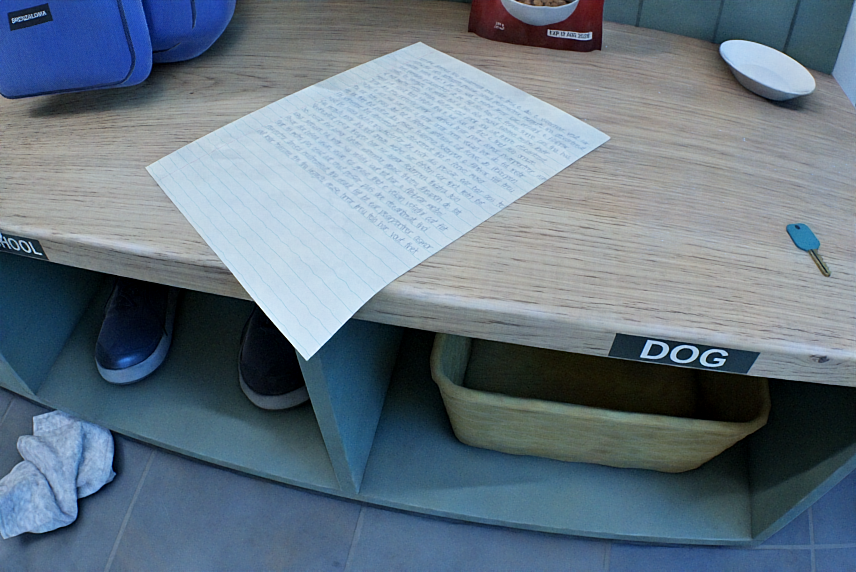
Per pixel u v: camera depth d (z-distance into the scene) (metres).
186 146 0.423
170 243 0.353
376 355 0.631
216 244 0.352
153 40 0.472
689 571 0.630
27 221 0.370
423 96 0.468
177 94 0.483
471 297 0.327
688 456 0.596
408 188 0.388
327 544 0.663
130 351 0.691
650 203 0.384
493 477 0.647
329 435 0.528
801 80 0.504
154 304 0.741
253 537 0.663
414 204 0.377
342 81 0.486
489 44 0.540
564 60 0.522
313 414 0.699
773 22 0.541
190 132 0.439
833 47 0.537
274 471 0.645
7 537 0.587
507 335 0.339
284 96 0.472
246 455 0.657
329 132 0.433
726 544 0.590
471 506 0.623
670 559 0.643
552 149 0.421
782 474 0.546
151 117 0.458
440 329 0.347
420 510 0.630
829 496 0.679
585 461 0.653
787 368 0.315
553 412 0.542
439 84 0.482
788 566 0.617
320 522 0.682
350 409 0.547
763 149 0.438
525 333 0.335
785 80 0.518
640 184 0.397
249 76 0.499
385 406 0.709
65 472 0.656
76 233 0.361
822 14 0.513
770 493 0.563
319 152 0.415
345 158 0.410
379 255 0.346
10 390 0.778
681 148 0.431
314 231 0.360
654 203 0.384
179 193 0.386
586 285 0.333
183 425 0.679
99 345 0.695
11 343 0.633
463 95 0.470
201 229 0.361
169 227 0.363
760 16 0.541
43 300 0.695
